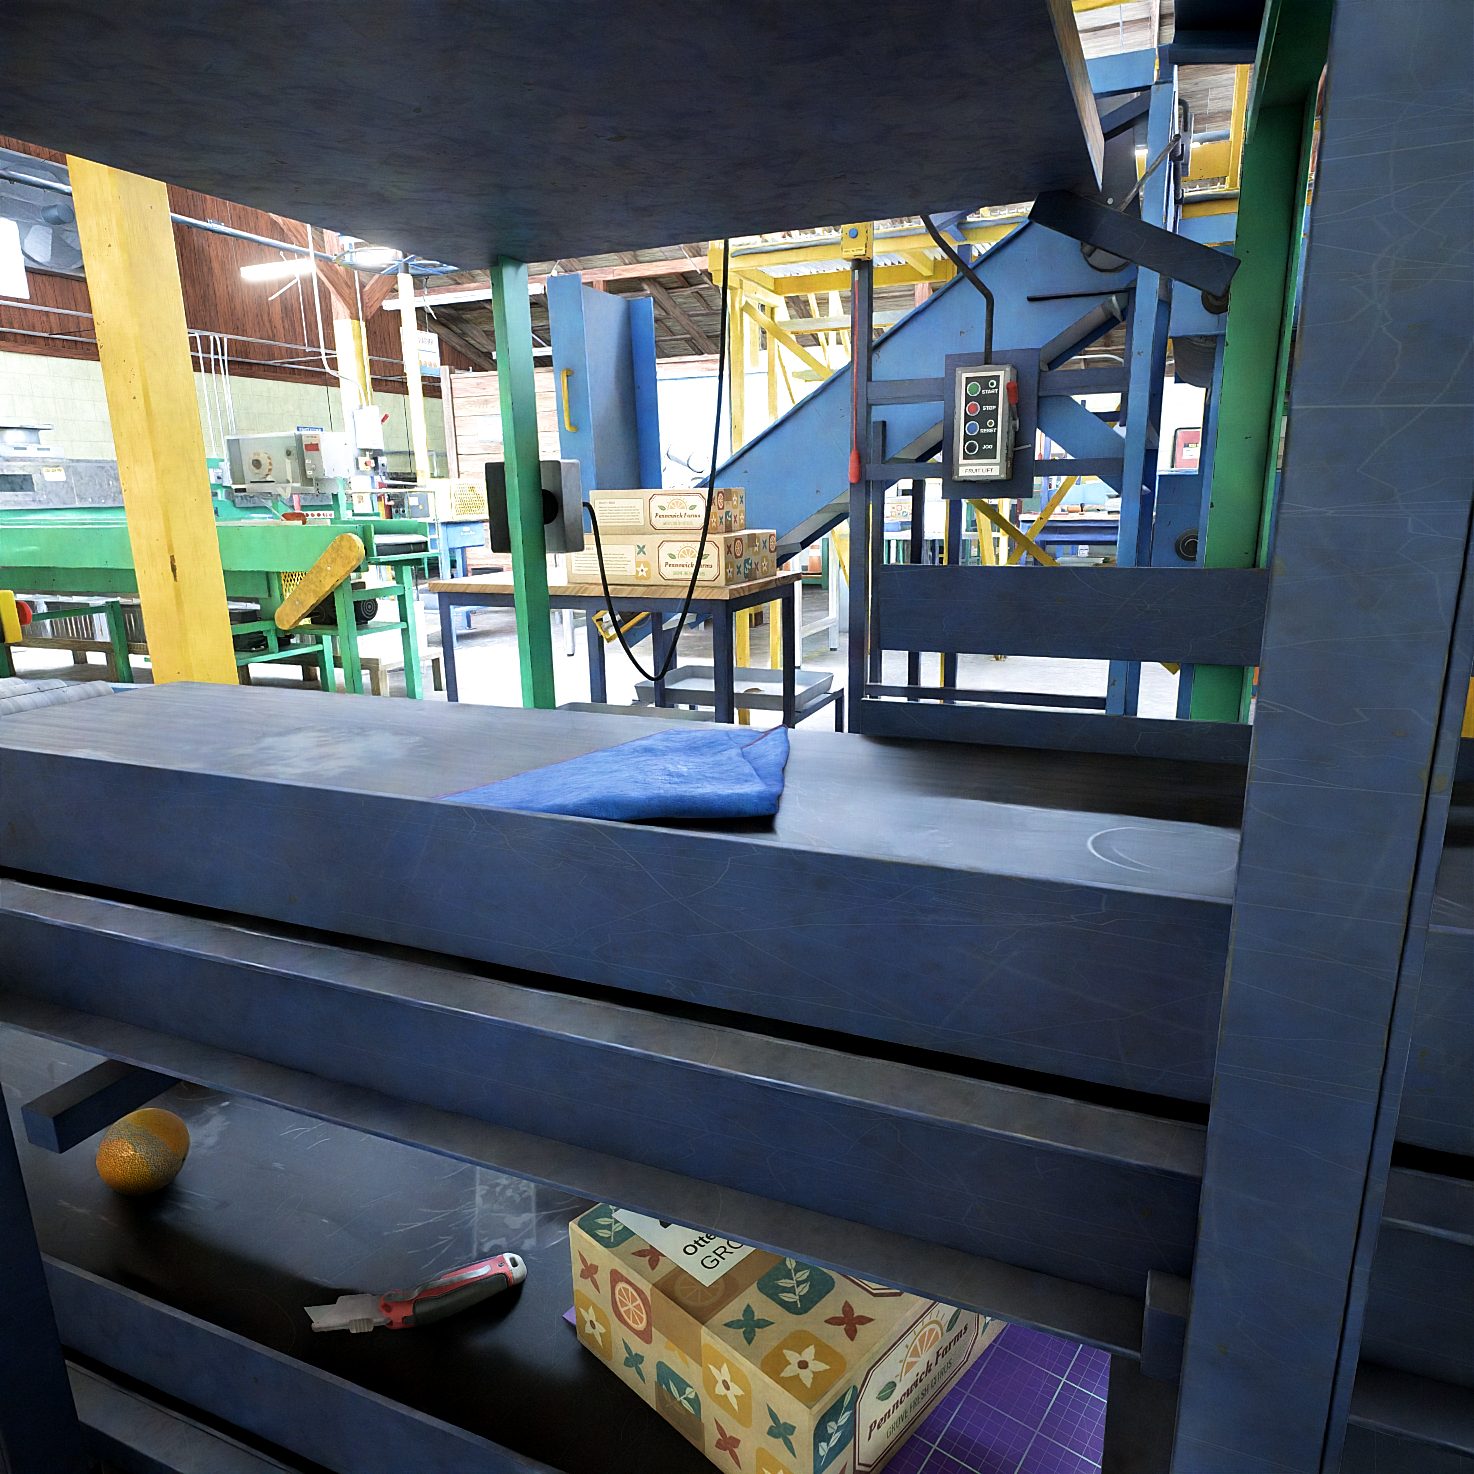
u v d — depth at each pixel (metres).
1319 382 0.236
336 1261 0.835
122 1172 0.890
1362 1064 0.269
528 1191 0.913
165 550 3.199
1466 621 0.236
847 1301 0.648
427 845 0.502
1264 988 0.274
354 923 0.535
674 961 0.459
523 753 0.860
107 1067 0.752
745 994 0.448
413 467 14.739
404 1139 0.507
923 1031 0.418
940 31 0.534
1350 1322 0.287
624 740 0.898
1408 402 0.231
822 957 0.428
